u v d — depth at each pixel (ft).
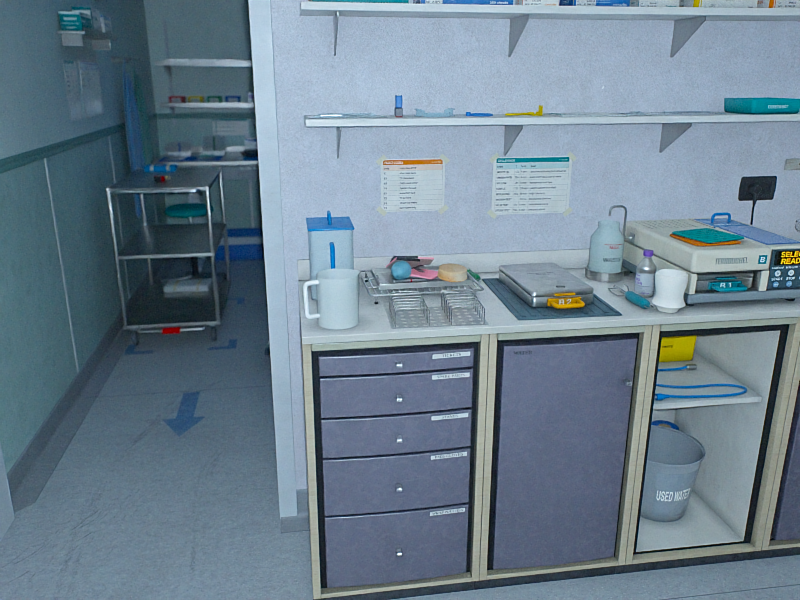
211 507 8.511
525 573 6.996
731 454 7.559
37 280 9.858
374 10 6.133
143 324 13.348
